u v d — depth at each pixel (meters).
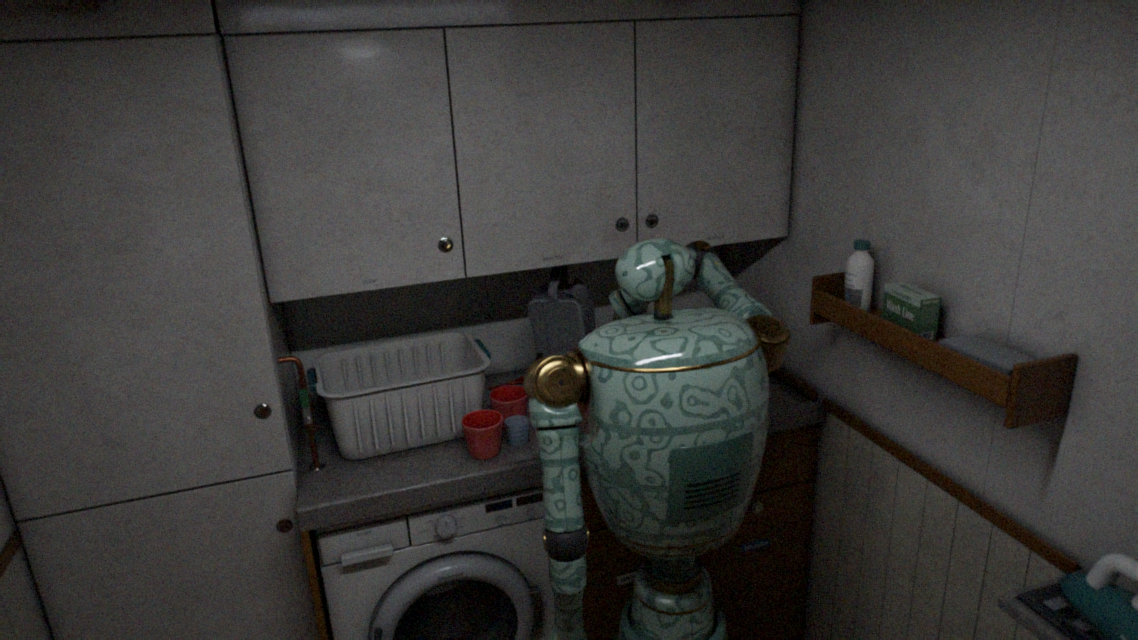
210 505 1.768
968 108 1.508
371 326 2.259
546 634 2.083
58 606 1.729
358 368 2.150
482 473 1.831
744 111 1.997
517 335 2.415
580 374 1.478
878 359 1.870
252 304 1.661
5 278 1.500
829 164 1.945
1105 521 1.351
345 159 1.725
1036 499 1.484
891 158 1.731
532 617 1.999
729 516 1.511
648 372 1.390
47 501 1.652
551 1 1.765
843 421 2.012
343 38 1.649
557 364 1.470
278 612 1.905
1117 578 1.233
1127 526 1.313
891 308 1.680
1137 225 1.224
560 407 1.475
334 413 1.889
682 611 1.634
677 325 1.489
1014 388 1.332
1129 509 1.305
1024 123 1.393
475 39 1.734
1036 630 1.279
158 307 1.604
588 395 1.497
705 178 2.021
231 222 1.598
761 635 2.324
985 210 1.503
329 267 1.787
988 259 1.513
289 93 1.649
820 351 2.096
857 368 1.953
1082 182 1.303
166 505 1.736
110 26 1.432
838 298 1.779
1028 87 1.375
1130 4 1.186
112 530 1.715
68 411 1.610
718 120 1.982
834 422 2.057
